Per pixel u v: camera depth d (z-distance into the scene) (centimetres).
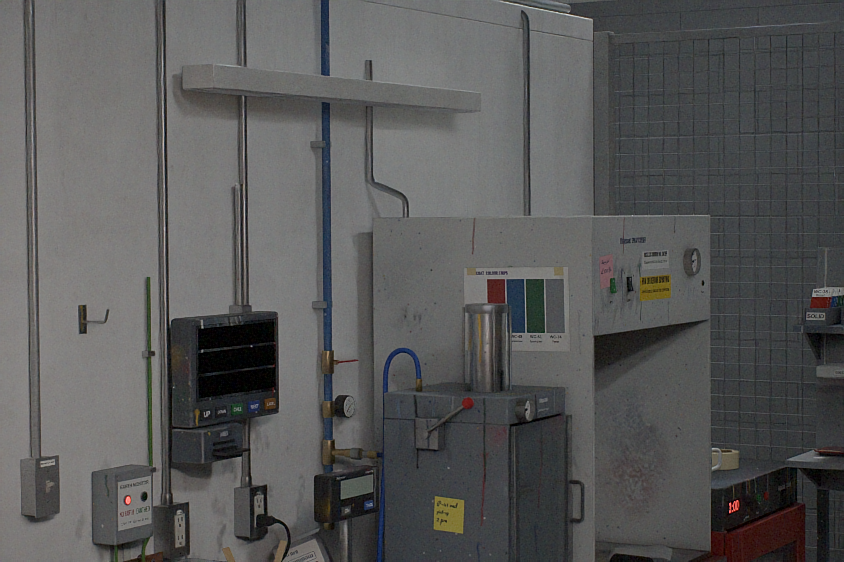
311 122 464.6
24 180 375.4
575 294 449.4
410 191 506.7
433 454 433.2
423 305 470.0
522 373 457.1
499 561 425.7
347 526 425.3
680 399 517.3
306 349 463.9
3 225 370.3
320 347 469.3
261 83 424.5
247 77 419.8
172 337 409.6
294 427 459.7
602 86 605.3
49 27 381.3
